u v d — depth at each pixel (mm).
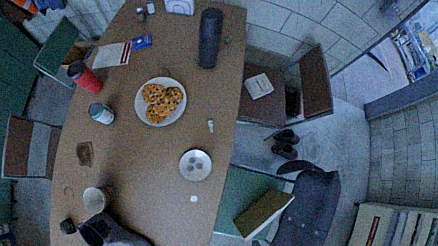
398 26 260
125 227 481
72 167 543
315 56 643
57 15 869
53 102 1398
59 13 850
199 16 699
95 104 482
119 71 631
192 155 546
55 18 902
